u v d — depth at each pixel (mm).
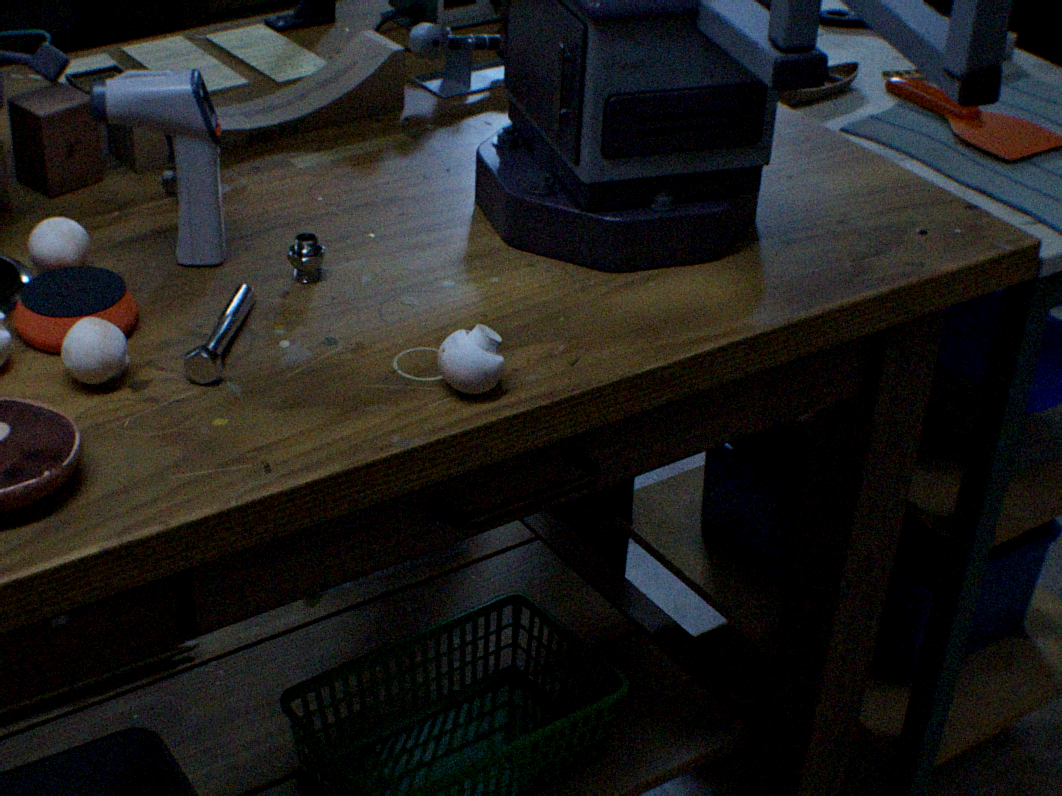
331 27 1737
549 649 1724
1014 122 1623
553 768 1672
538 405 1142
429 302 1252
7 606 976
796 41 1100
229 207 1376
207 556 1044
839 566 1535
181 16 2977
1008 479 1692
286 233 1339
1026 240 1377
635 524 2118
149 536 1010
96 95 1200
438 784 1513
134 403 1126
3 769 1645
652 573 2299
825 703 1635
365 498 1095
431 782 1514
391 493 1106
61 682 1093
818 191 1438
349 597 1886
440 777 1656
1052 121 1650
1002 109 1669
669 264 1307
